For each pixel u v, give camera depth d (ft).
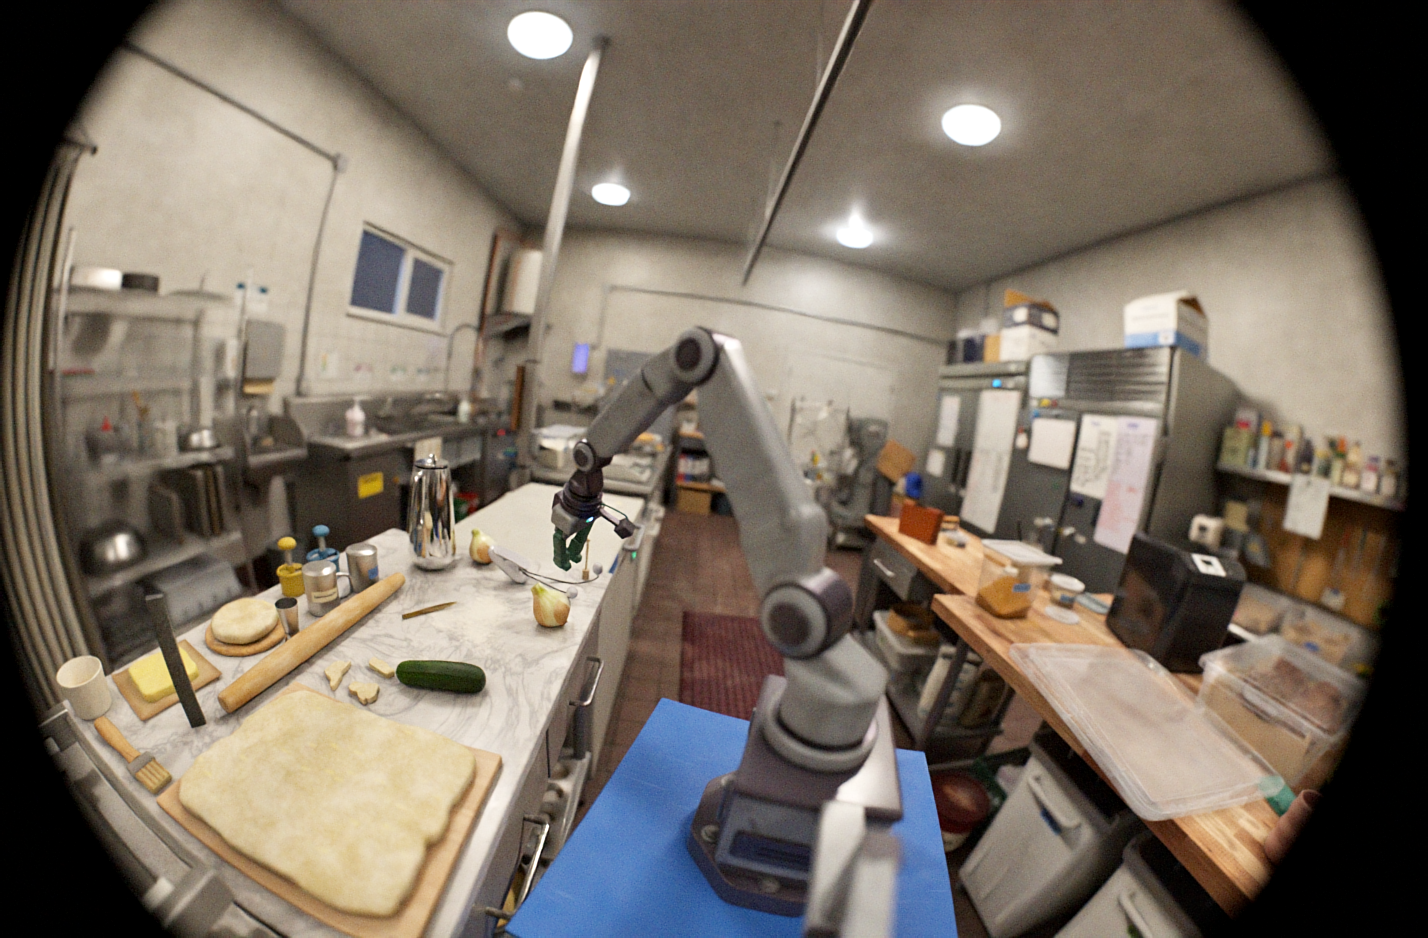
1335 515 2.314
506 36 5.428
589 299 17.194
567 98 7.684
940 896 1.064
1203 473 4.882
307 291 6.620
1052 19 3.056
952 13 3.789
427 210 10.027
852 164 9.245
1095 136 4.957
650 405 1.773
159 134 2.235
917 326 17.270
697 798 1.666
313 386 7.385
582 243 16.840
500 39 5.491
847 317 17.259
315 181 5.855
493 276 15.117
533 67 6.475
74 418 2.115
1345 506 2.121
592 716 3.974
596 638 3.300
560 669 2.239
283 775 0.890
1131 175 5.393
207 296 3.510
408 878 0.764
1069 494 7.060
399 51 5.247
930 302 17.104
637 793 1.653
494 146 9.772
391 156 7.813
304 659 1.590
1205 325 4.502
